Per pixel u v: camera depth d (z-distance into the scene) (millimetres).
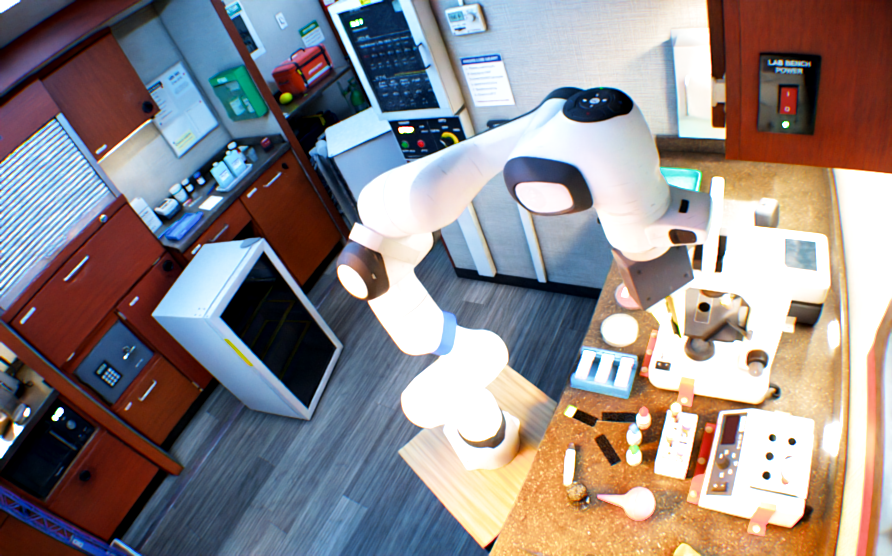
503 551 863
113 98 2135
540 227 2195
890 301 592
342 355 2681
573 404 1046
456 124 1899
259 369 2107
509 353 2314
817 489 710
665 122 1512
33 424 1743
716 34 507
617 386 1006
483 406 1055
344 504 2008
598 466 923
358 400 2414
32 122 1730
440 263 2961
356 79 3670
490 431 1085
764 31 458
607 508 855
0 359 1890
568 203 512
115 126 2173
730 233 1220
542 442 1007
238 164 2656
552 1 1398
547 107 566
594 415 1008
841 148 496
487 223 2354
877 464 512
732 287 764
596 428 985
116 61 2106
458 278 2813
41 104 1749
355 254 788
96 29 1839
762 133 548
